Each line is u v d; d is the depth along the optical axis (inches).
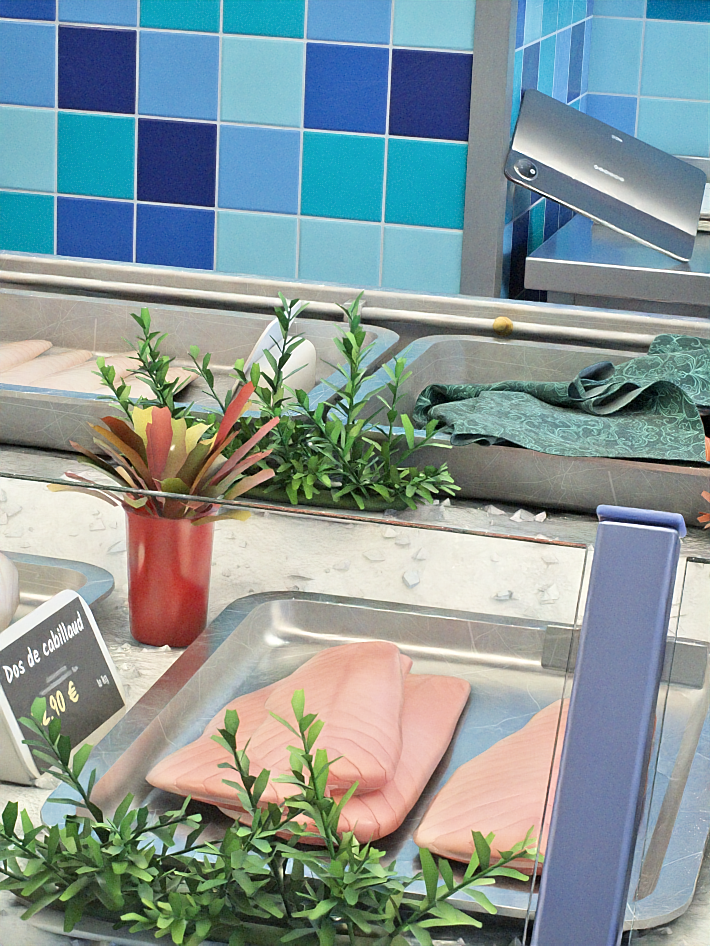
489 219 113.29
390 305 64.10
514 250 118.49
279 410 50.04
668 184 116.55
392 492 51.96
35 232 119.92
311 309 64.18
